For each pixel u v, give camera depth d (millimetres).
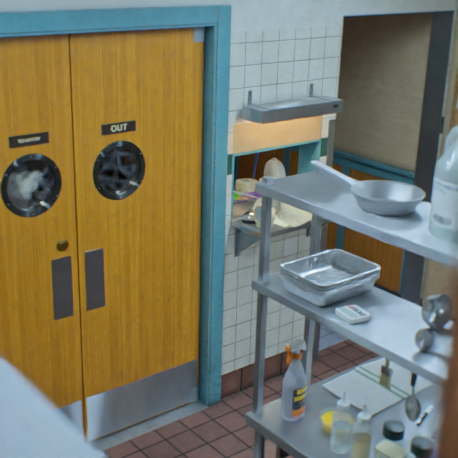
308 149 4430
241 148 4014
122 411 4086
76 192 3547
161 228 3905
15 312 3527
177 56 3676
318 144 4360
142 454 3947
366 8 4284
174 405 4307
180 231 3986
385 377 2505
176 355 4212
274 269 4418
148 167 3752
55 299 3637
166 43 3618
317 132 4324
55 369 3750
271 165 4560
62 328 3708
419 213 2175
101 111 3508
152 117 3686
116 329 3910
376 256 5661
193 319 4215
